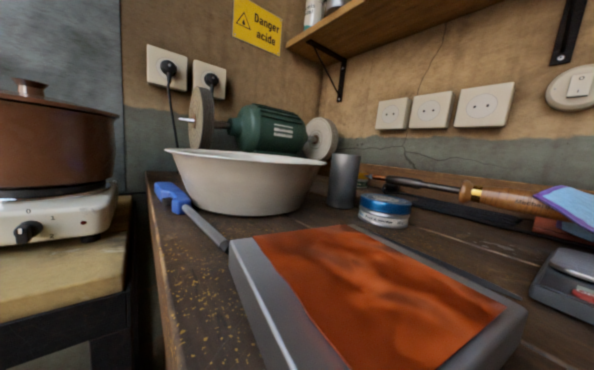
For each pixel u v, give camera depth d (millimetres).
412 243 222
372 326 77
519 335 97
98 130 300
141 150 524
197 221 197
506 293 143
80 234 258
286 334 73
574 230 251
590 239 248
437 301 94
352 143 729
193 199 258
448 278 115
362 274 111
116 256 247
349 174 326
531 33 394
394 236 238
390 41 604
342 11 507
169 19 511
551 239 278
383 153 637
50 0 396
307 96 812
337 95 774
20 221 226
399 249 152
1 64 375
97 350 212
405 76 580
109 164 330
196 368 79
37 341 184
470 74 467
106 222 278
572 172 359
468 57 469
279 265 111
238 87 643
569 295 128
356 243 149
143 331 603
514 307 99
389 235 239
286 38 712
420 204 418
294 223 248
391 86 613
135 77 492
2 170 233
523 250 232
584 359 100
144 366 622
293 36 727
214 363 81
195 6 538
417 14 483
